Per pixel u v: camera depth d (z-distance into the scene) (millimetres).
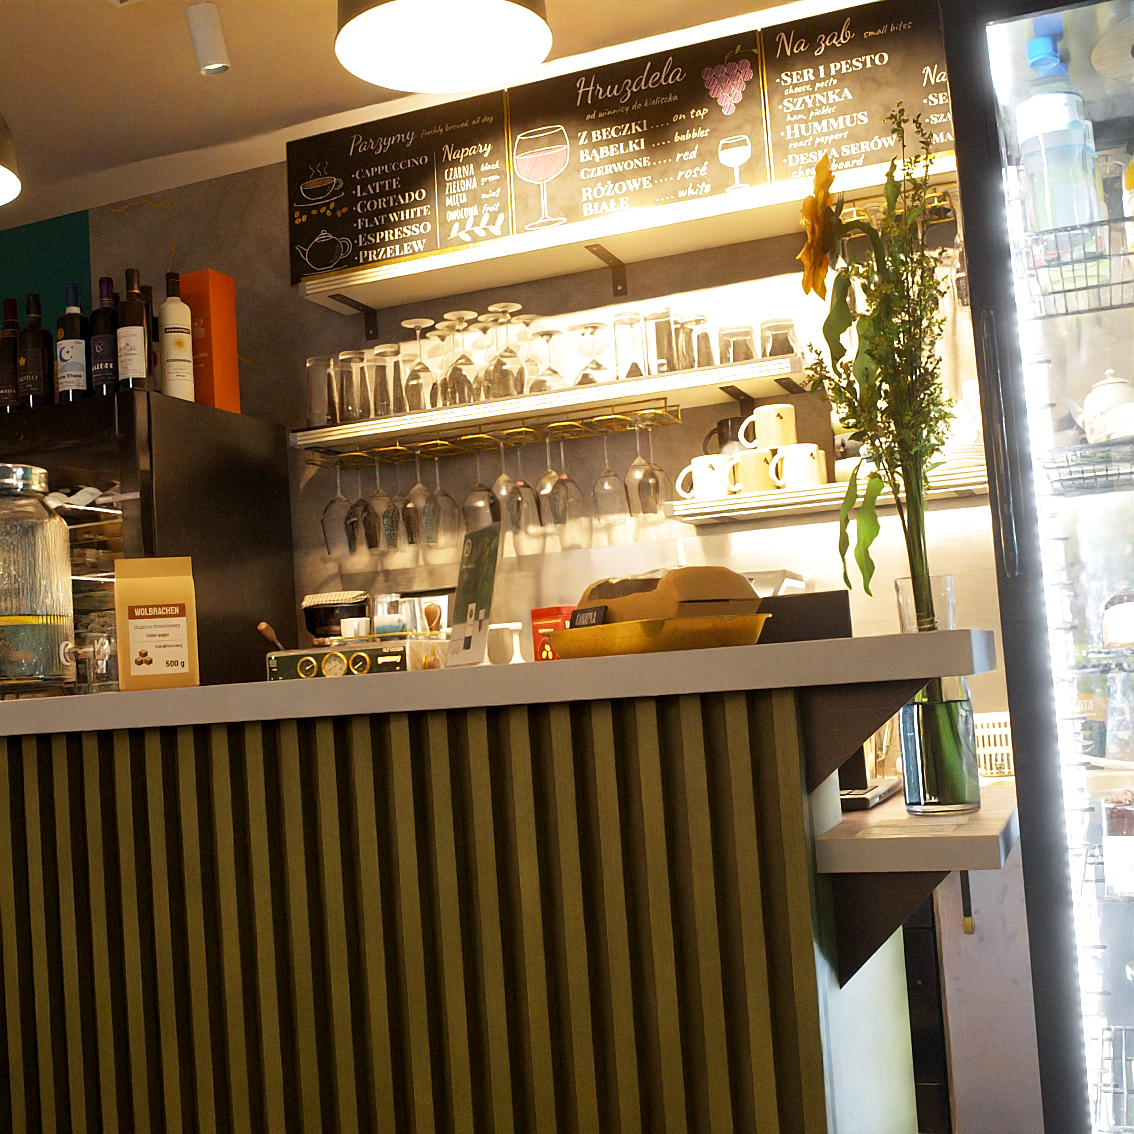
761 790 1255
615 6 2868
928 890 1272
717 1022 1239
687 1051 1267
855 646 1163
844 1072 1284
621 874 1279
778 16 2959
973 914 2315
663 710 1293
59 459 3419
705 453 3037
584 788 1319
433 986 1365
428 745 1383
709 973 1244
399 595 3152
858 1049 1354
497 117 3141
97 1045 1520
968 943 2316
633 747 1303
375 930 1373
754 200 2878
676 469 3146
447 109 3193
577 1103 1286
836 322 1328
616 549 3190
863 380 1434
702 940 1248
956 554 2906
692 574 1275
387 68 1634
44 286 3860
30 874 1538
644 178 2992
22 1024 1537
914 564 1395
